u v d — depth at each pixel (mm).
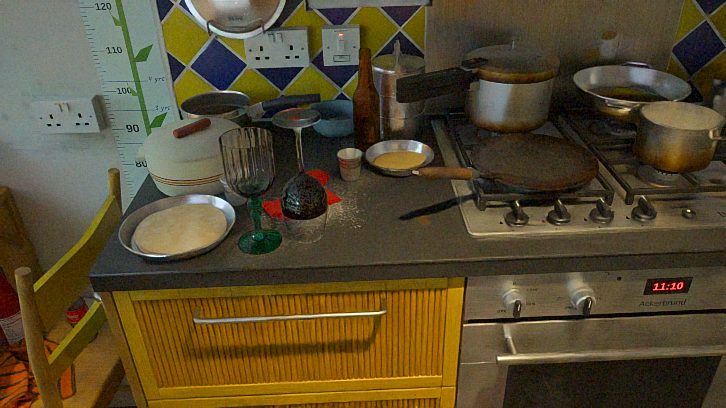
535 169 1093
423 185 1158
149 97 1430
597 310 1031
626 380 1129
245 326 1025
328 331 1039
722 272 996
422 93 1155
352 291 992
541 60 1193
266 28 1303
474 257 947
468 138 1329
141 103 1437
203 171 1096
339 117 1394
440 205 1090
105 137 1481
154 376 1080
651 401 1163
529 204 1074
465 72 1182
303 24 1344
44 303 1033
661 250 952
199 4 1278
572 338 1064
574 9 1346
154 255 934
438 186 1153
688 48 1406
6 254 1629
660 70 1429
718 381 1138
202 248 950
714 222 1007
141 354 1048
